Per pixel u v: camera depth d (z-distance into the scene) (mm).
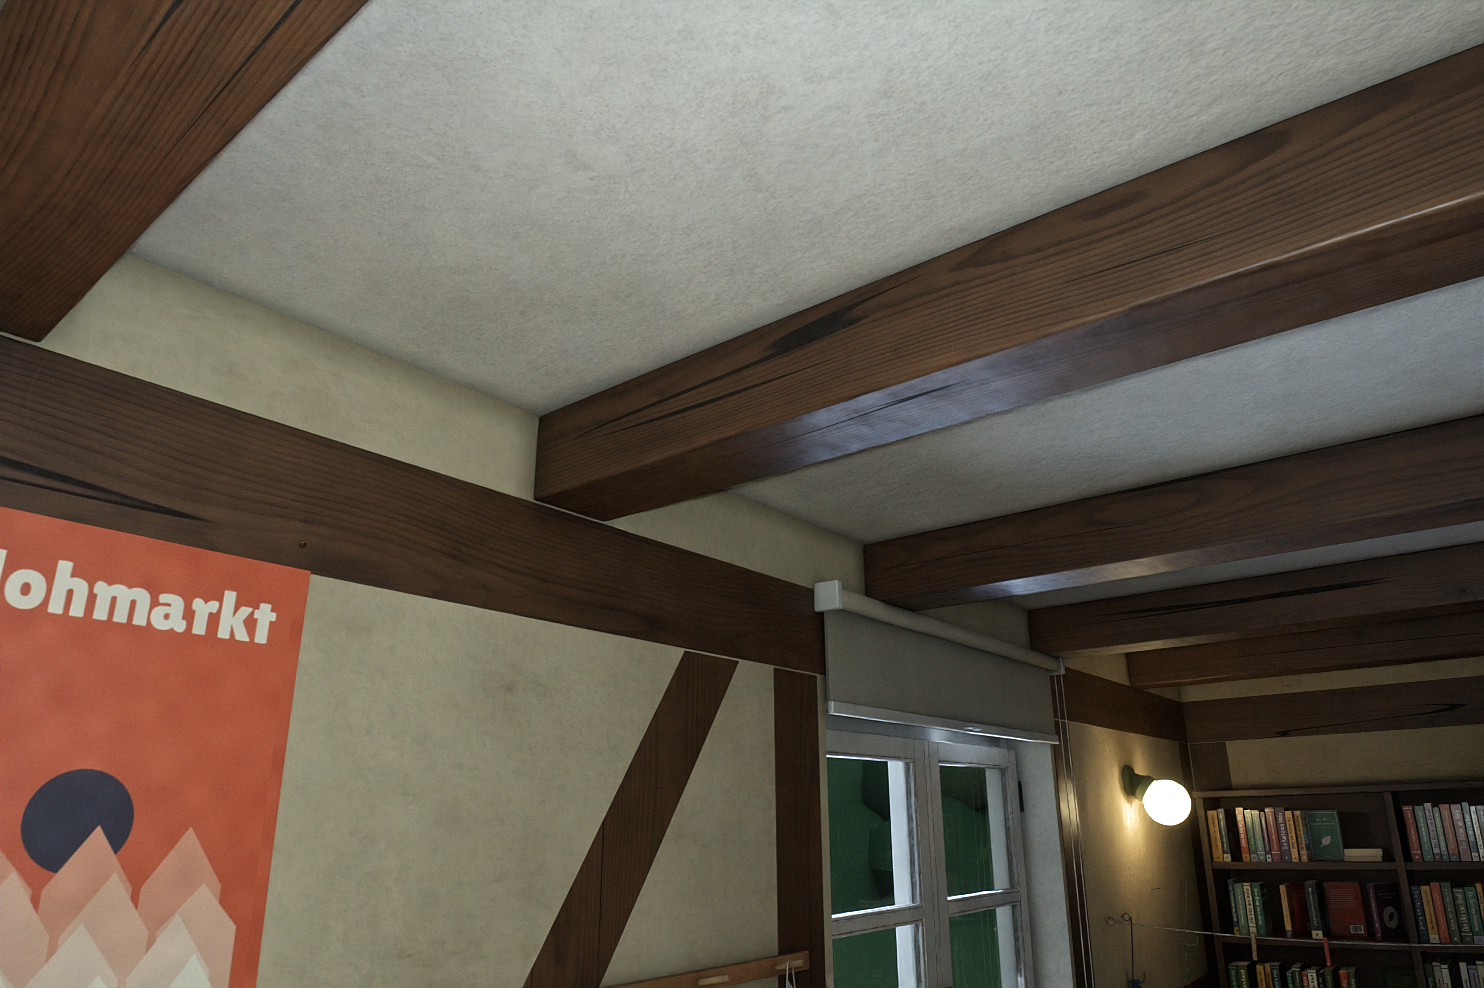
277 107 809
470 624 1272
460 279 1079
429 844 1154
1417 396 1378
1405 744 3444
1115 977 2791
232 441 1068
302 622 1088
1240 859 3623
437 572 1247
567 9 713
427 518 1253
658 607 1568
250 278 1072
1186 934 3417
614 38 742
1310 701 3687
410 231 989
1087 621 2703
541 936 1251
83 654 904
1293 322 894
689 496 1388
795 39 743
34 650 872
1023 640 2762
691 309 1147
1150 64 764
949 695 2282
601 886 1348
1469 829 3056
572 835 1329
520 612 1341
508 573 1340
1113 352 956
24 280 815
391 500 1216
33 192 697
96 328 977
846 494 1807
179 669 971
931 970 2166
